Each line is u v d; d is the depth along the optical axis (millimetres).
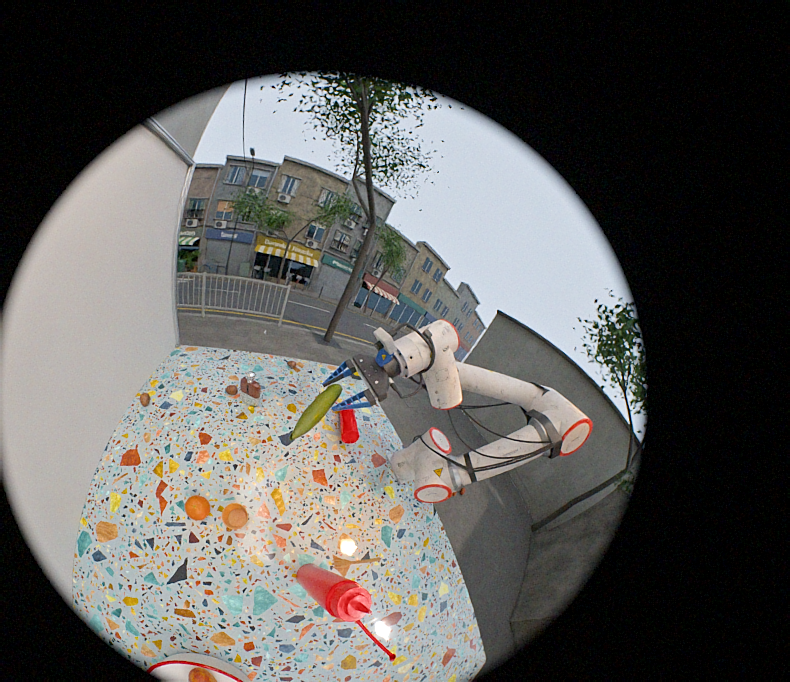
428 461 404
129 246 160
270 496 377
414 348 249
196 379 578
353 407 285
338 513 395
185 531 223
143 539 153
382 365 274
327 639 110
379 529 378
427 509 463
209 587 151
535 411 199
